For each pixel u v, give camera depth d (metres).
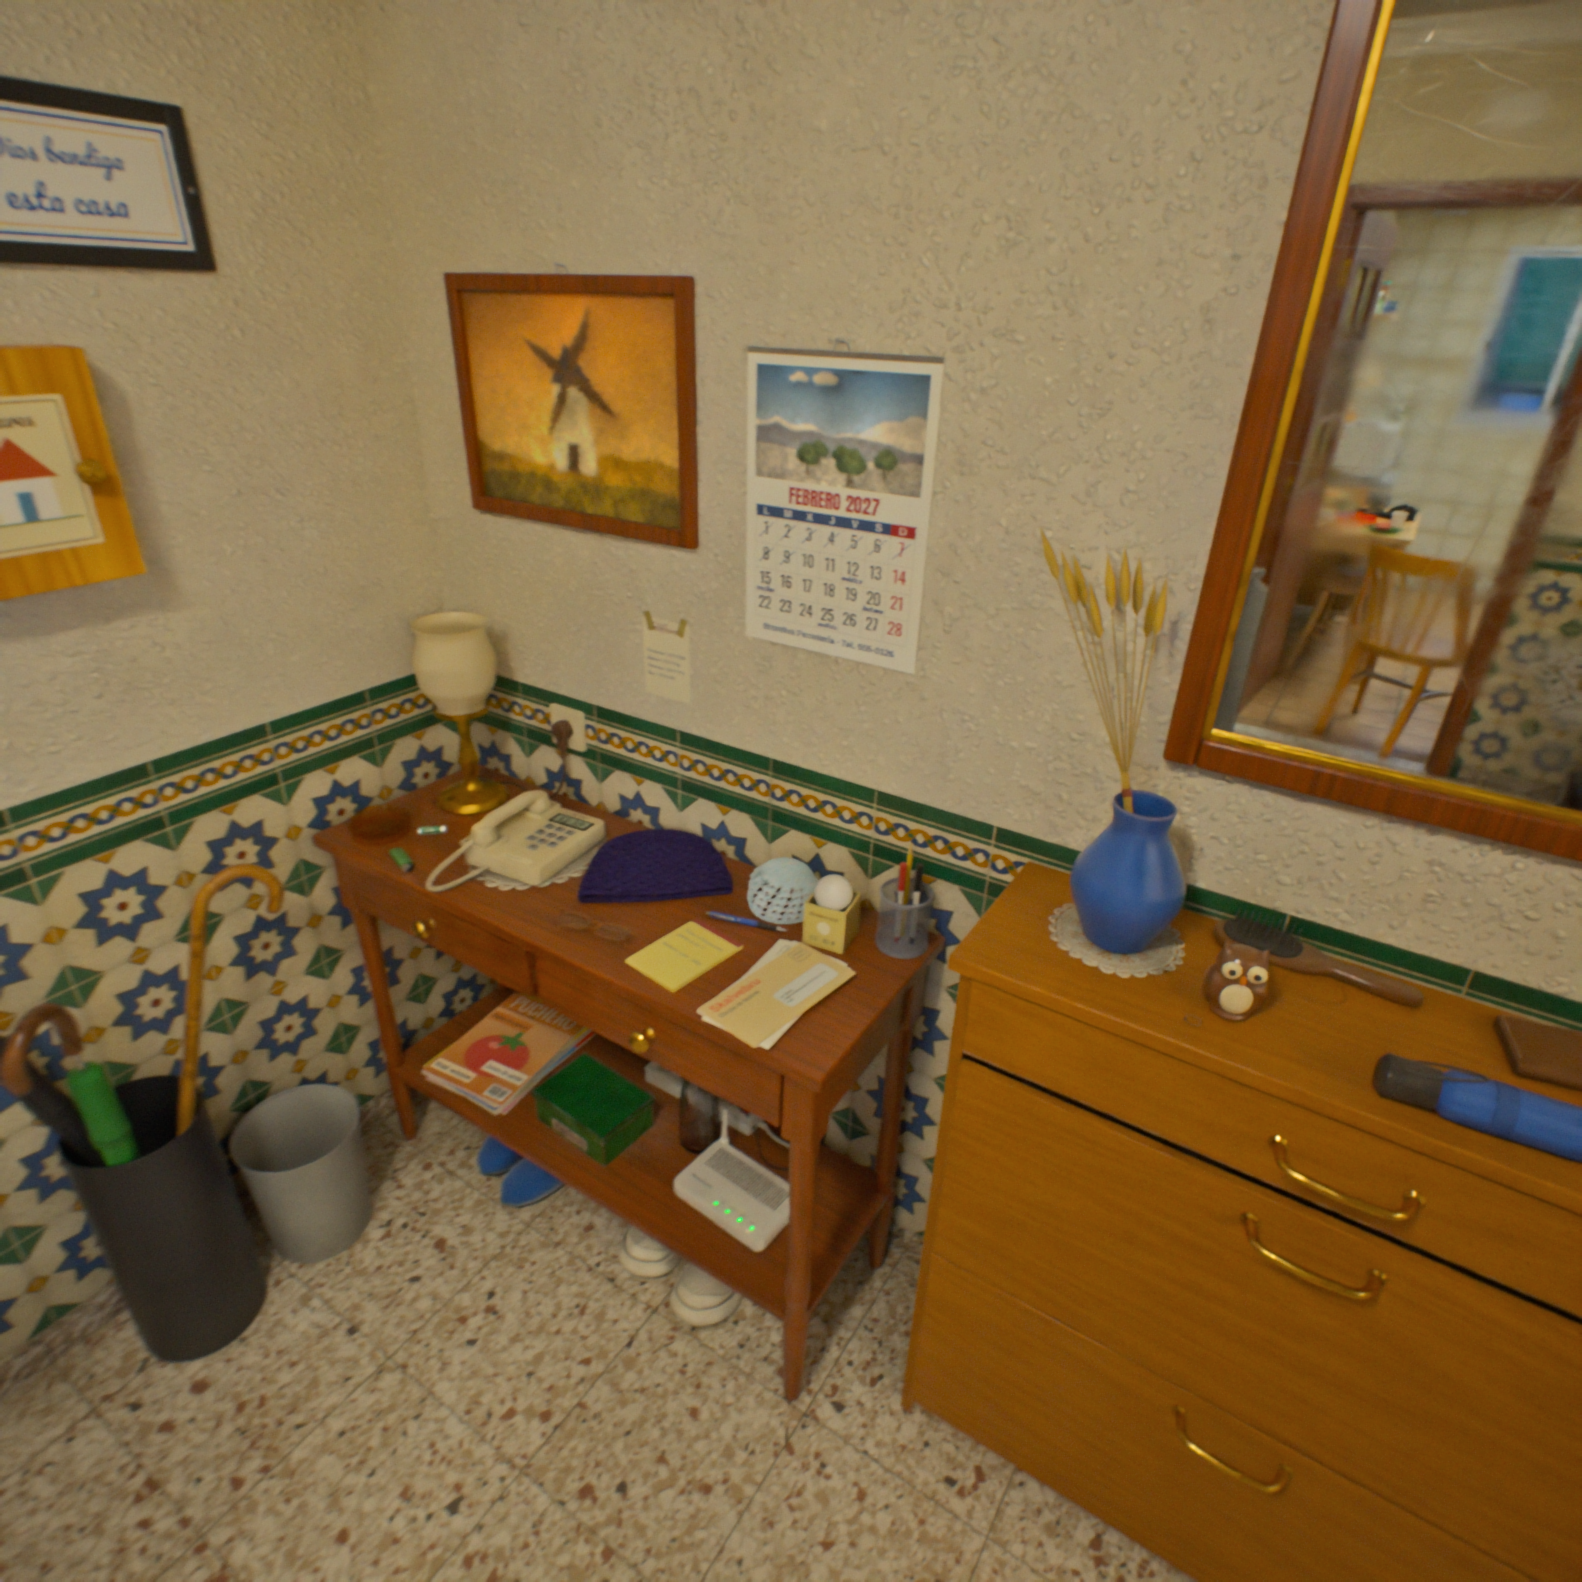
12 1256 1.562
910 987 1.523
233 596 1.573
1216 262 1.007
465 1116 1.907
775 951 1.465
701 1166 1.762
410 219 1.596
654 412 1.462
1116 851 1.137
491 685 1.774
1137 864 1.124
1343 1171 1.005
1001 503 1.229
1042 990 1.124
